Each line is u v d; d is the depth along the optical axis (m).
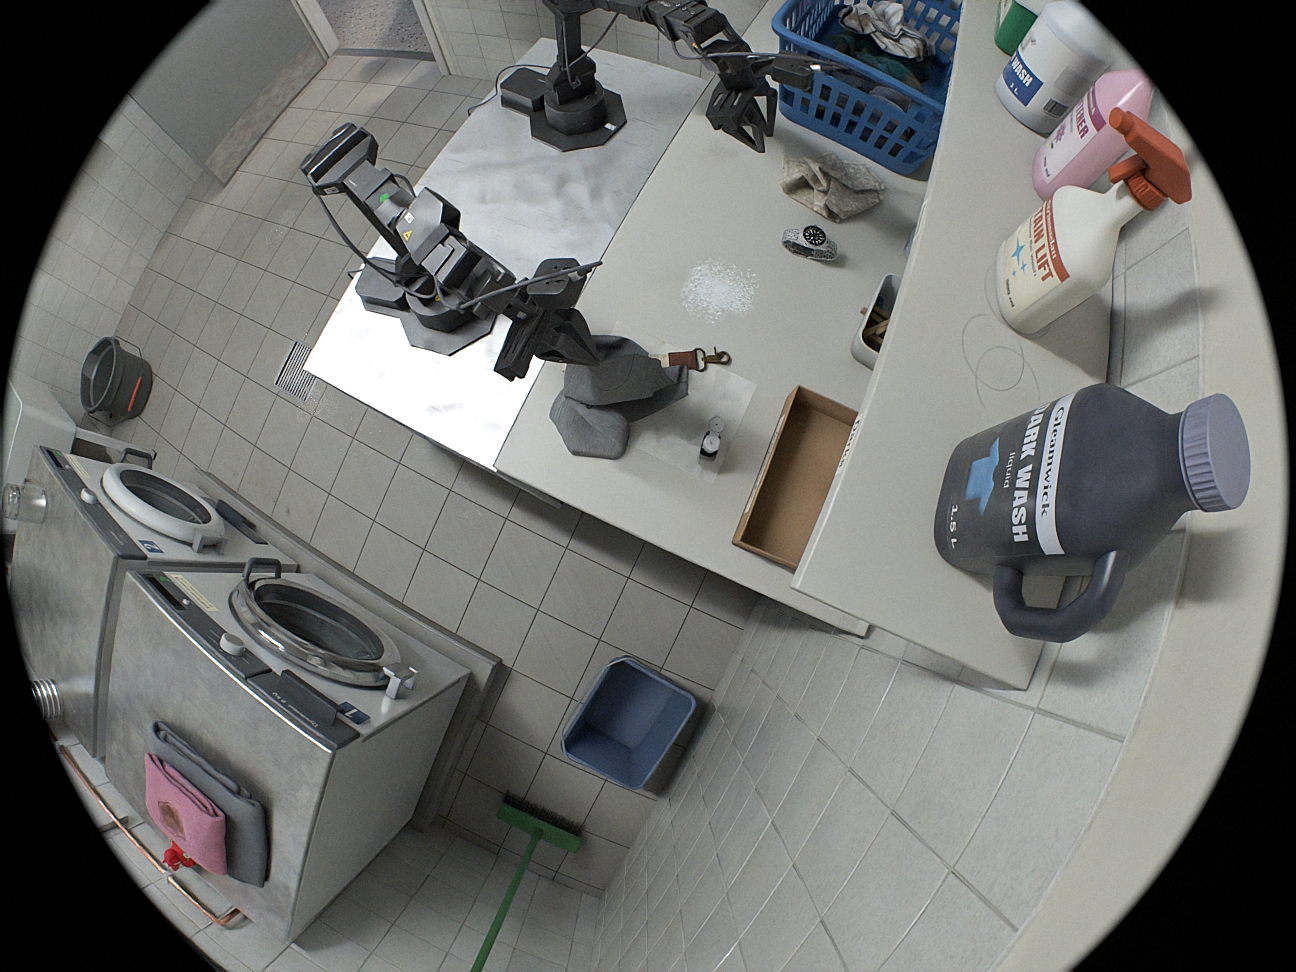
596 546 1.770
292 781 0.756
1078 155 0.366
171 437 1.823
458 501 1.788
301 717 0.804
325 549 1.769
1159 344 0.355
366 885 1.139
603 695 1.712
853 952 0.401
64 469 0.892
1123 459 0.215
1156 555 0.302
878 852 0.486
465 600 1.750
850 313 0.919
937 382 0.431
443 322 0.982
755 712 1.197
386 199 0.590
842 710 0.782
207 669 0.777
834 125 0.967
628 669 1.722
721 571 0.869
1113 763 0.257
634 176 1.074
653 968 0.828
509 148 1.087
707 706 1.689
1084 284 0.325
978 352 0.435
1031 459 0.291
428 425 1.013
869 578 0.413
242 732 0.764
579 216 1.062
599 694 1.711
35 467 0.826
